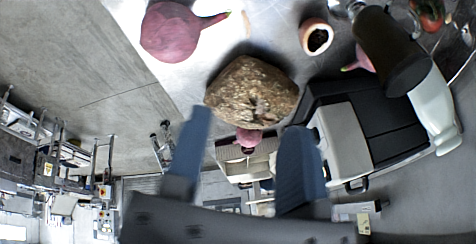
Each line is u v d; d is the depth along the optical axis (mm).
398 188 439
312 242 51
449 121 98
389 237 441
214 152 718
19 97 1504
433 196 234
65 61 1245
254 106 276
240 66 258
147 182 4853
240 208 3994
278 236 54
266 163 834
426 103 138
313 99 328
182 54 187
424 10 84
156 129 2525
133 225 54
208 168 4609
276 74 264
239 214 59
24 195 3406
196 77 323
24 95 1496
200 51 268
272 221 57
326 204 65
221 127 518
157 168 4486
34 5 735
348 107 290
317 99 325
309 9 192
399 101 249
